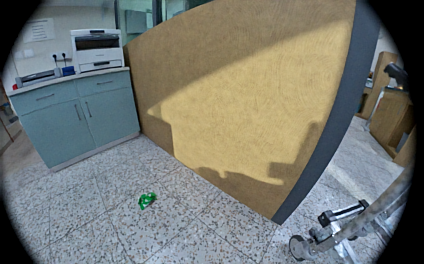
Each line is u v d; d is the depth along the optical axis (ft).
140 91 3.703
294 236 1.496
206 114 2.185
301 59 1.004
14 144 3.679
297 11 0.823
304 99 1.133
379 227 0.840
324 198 2.275
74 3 2.174
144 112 4.027
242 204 2.388
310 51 0.918
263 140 1.647
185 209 2.294
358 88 0.745
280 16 0.941
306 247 1.214
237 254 1.576
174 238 1.795
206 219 2.124
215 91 1.880
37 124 2.015
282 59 1.127
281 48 1.085
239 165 2.101
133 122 4.248
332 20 0.672
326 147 1.117
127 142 4.322
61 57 2.648
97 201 2.204
